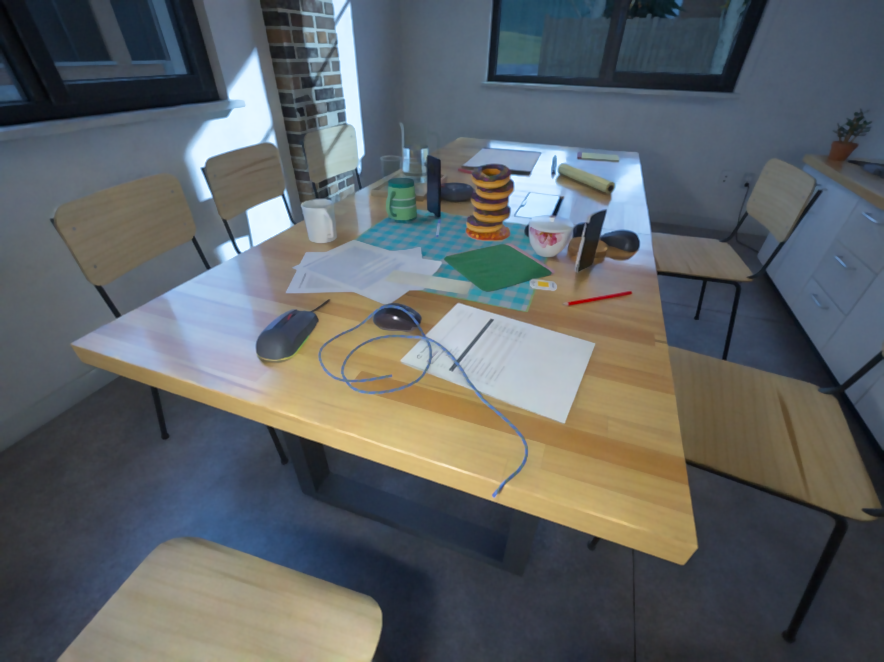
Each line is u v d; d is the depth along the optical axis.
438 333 0.730
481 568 1.102
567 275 0.937
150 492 1.271
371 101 3.068
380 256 0.999
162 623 0.602
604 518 0.454
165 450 1.402
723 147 2.946
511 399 0.596
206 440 1.441
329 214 1.027
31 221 1.334
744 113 2.800
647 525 0.446
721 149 2.957
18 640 0.952
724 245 1.828
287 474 1.333
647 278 0.932
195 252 1.933
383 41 3.044
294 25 2.078
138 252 1.238
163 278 1.810
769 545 1.168
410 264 0.966
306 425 0.568
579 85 3.085
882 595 1.065
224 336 0.719
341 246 1.047
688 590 1.066
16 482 1.291
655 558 1.132
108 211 1.131
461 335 0.726
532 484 0.485
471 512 1.235
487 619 1.004
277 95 2.196
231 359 0.667
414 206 1.195
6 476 1.308
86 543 1.139
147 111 1.542
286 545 1.144
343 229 1.147
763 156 2.895
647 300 0.849
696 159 3.043
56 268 1.427
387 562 1.111
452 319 0.769
